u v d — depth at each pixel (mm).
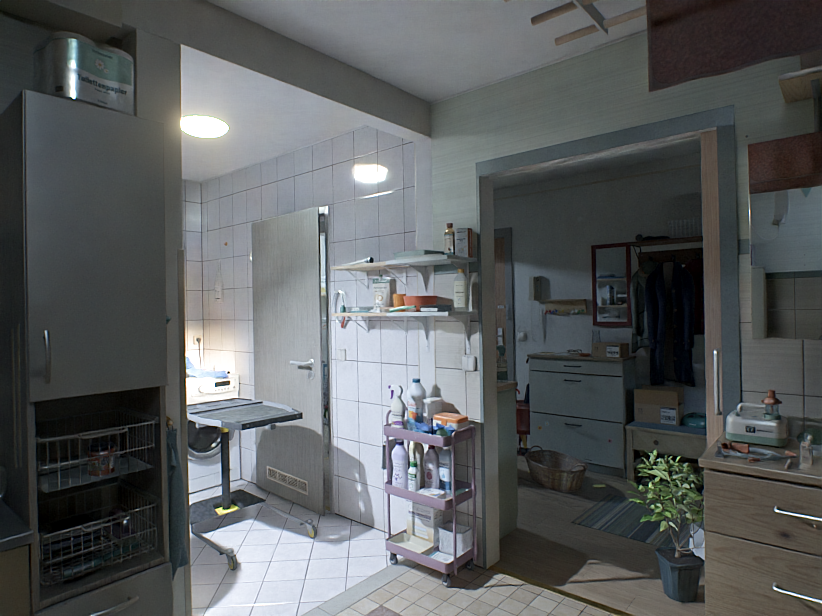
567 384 4225
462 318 2647
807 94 1721
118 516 1529
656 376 3905
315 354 3366
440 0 1881
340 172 3314
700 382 3871
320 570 2652
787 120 1799
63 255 1300
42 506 1537
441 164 2789
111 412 1689
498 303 5005
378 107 2521
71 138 1317
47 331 1252
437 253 2686
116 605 1379
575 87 2300
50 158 1281
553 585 2465
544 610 2264
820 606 1405
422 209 2878
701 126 1973
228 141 3421
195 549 2904
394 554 2712
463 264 2661
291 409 3116
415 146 2906
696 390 3889
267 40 2042
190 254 4404
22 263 1262
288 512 3421
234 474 4043
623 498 3537
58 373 1288
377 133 3098
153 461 1500
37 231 1258
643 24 2062
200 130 3008
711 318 1997
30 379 1243
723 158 1926
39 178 1263
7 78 1493
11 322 1339
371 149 3132
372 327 3141
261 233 3830
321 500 3340
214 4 1871
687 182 3913
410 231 2939
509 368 4916
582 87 2279
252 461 4008
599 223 4356
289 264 3570
